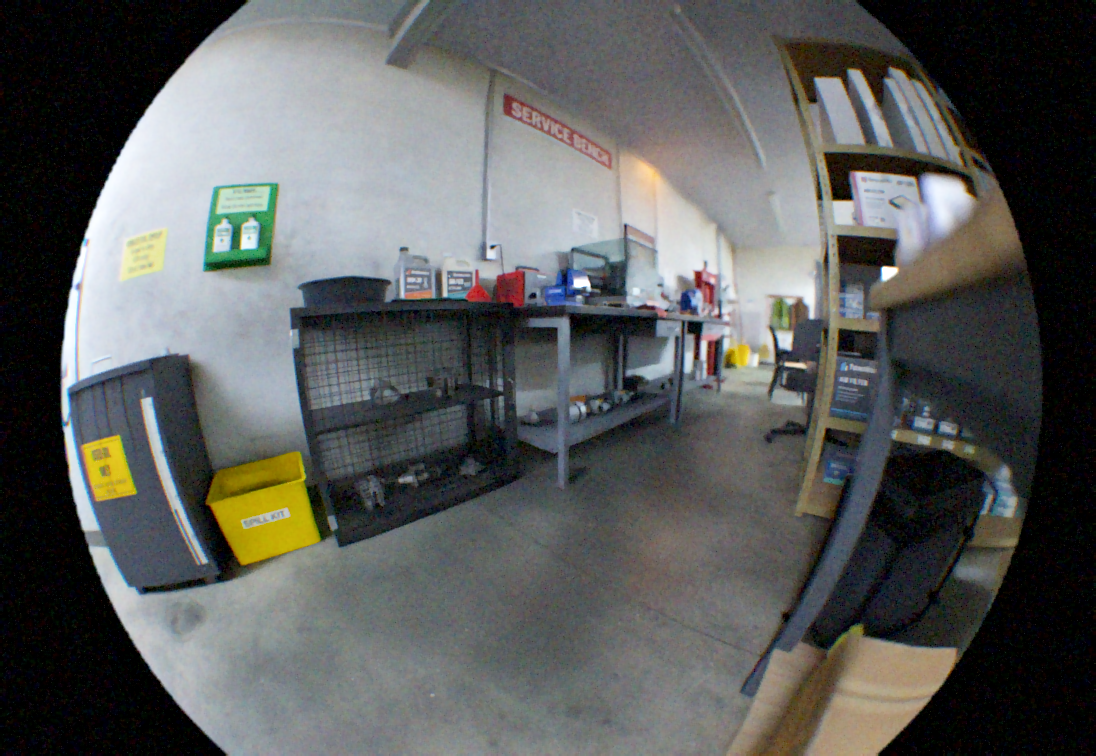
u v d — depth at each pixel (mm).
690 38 1026
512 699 497
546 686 537
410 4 715
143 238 416
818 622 493
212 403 845
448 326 1684
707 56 1125
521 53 1355
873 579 360
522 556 1036
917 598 317
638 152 2771
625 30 1092
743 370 5406
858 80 441
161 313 598
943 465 413
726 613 699
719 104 1702
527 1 869
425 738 359
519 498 1438
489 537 1140
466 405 1844
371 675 494
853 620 356
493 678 554
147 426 406
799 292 5309
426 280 1410
